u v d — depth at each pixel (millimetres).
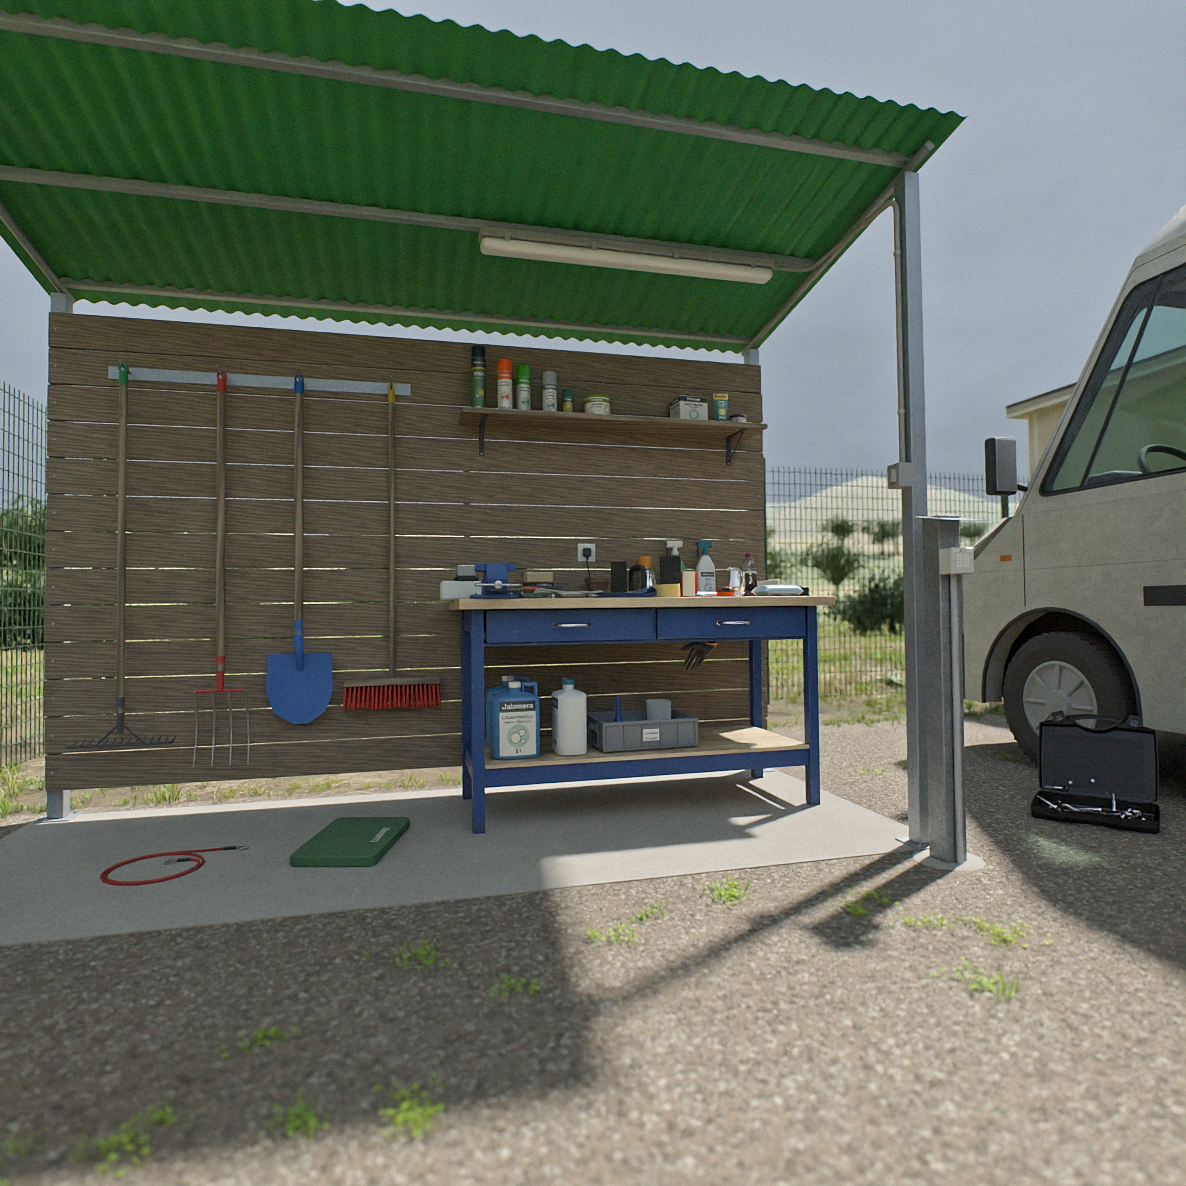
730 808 2972
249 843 2587
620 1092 1238
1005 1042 1364
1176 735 4486
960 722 2335
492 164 2497
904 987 1567
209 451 3049
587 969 1664
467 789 3159
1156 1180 1030
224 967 1690
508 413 3137
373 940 1816
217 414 2998
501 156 2453
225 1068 1313
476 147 2410
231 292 3118
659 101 2268
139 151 2352
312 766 3114
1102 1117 1160
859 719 5273
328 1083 1269
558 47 2088
